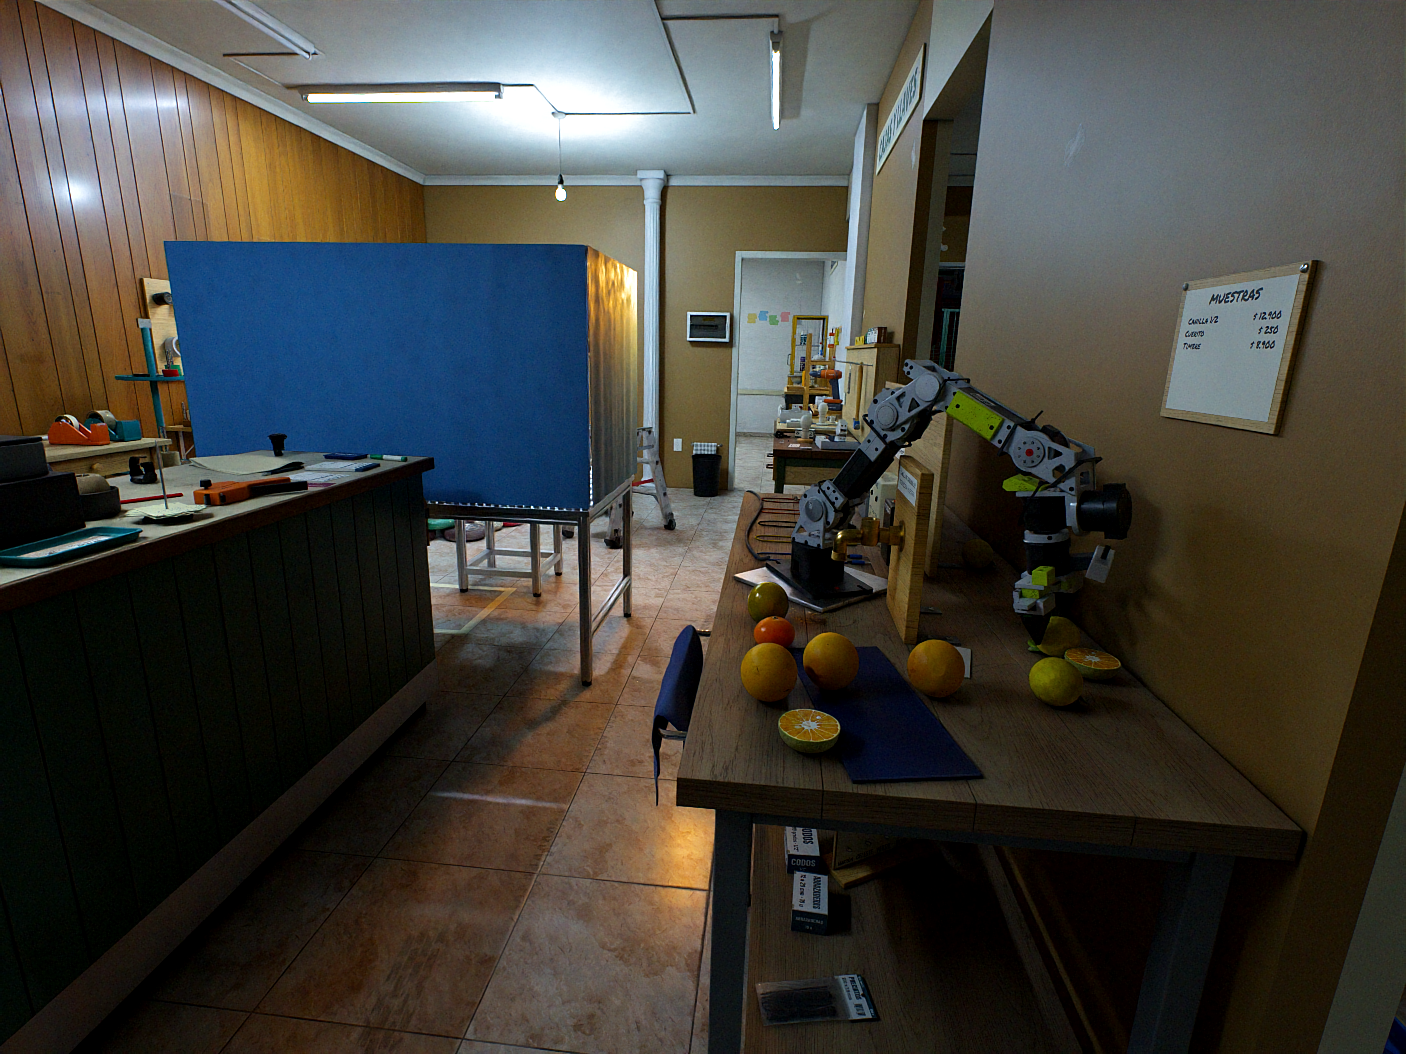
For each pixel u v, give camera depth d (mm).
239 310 2479
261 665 1604
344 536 1894
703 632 1225
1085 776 741
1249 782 737
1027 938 1206
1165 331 951
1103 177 1159
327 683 1851
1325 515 662
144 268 3544
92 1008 1228
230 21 3272
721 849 772
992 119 1808
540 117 4527
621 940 1542
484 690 2645
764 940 1188
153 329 3591
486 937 1541
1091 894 1081
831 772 737
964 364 1962
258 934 1534
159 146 3595
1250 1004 729
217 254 2441
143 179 3514
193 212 3821
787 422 3870
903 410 1105
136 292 3506
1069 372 1256
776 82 3651
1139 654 977
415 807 1967
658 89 3990
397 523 2160
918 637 1089
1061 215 1327
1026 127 1546
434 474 2547
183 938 1418
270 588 1620
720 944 803
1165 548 926
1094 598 1118
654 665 2890
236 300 2472
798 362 10504
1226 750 786
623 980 1444
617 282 2728
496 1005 1382
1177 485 905
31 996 1124
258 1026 1328
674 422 6493
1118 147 1112
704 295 6193
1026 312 1490
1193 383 871
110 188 3345
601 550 4521
